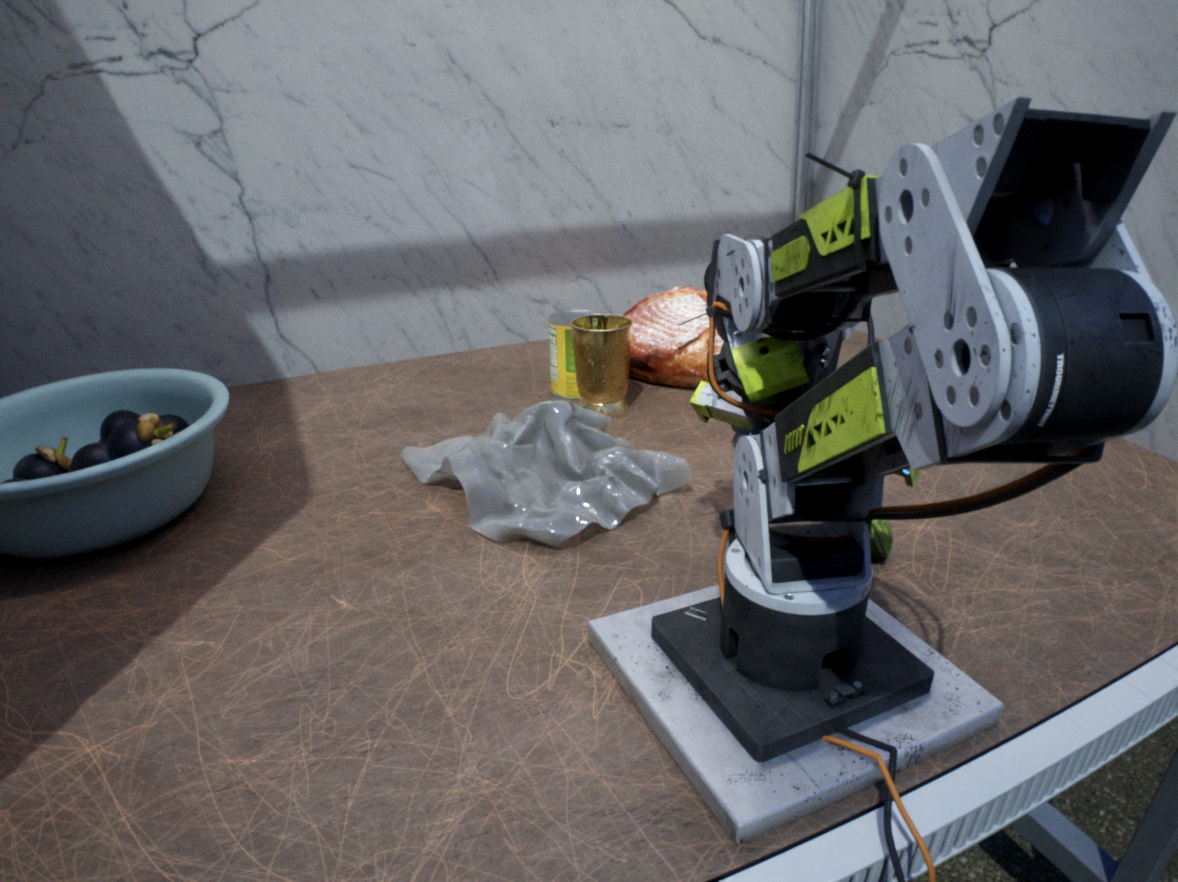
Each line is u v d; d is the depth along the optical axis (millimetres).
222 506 806
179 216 1030
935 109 1092
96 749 490
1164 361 223
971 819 449
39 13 866
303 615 633
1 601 644
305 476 867
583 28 1149
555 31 1135
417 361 1230
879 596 642
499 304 1266
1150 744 1453
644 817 448
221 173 1032
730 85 1277
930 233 257
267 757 491
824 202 343
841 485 479
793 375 500
